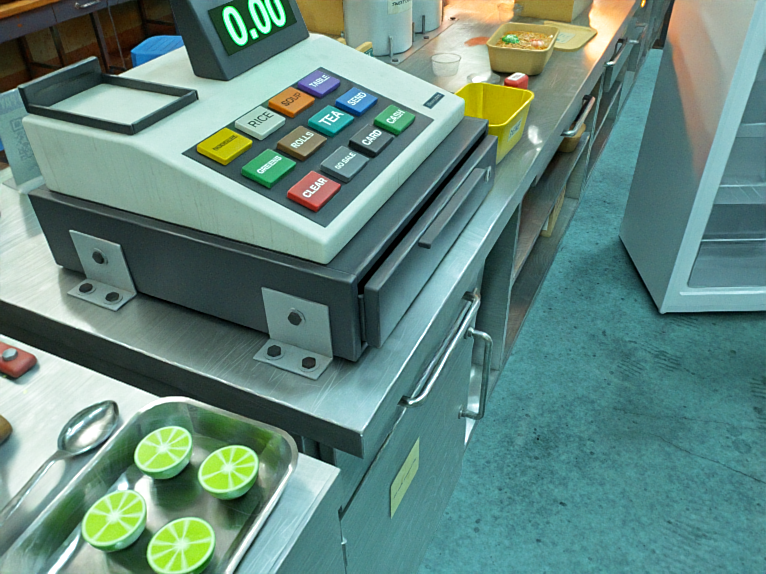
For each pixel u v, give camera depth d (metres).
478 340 1.593
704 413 1.747
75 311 0.720
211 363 0.650
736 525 1.481
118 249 0.702
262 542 0.493
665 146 1.992
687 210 1.852
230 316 0.688
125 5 4.334
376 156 0.699
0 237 0.845
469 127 0.843
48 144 0.675
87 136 0.641
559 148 2.020
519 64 1.275
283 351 0.656
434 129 0.773
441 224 0.686
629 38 2.282
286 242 0.603
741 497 1.539
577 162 2.218
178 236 0.649
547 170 1.930
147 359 0.668
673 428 1.708
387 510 0.901
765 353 1.928
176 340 0.678
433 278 0.757
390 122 0.740
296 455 0.521
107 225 0.691
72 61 4.072
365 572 0.877
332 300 0.603
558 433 1.702
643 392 1.812
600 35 1.493
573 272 2.268
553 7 1.584
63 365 0.651
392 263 0.626
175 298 0.713
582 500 1.540
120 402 0.610
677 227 1.919
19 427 0.588
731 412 1.748
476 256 0.803
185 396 0.682
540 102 1.178
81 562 0.481
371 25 1.351
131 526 0.475
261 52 0.791
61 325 0.708
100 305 0.725
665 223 2.003
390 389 0.620
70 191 0.705
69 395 0.618
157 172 0.626
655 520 1.495
